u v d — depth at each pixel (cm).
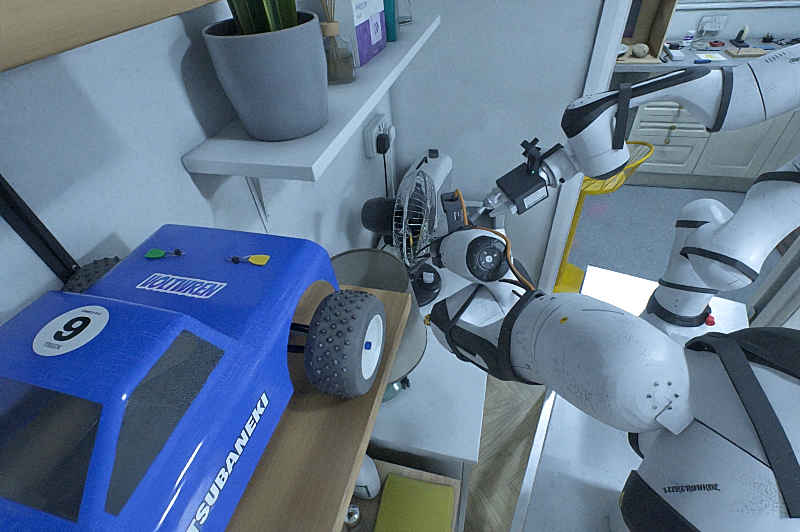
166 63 49.7
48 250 38.8
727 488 26.6
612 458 86.6
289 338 44.2
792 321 159.2
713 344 30.4
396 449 93.2
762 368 28.5
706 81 69.8
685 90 71.4
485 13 115.7
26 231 36.9
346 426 36.1
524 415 178.1
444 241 72.9
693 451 28.9
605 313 36.1
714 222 84.7
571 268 244.2
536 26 114.7
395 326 44.4
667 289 96.4
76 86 39.8
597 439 89.9
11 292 36.5
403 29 101.1
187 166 54.1
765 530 25.3
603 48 113.1
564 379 35.8
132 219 47.6
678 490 28.5
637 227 270.6
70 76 39.2
